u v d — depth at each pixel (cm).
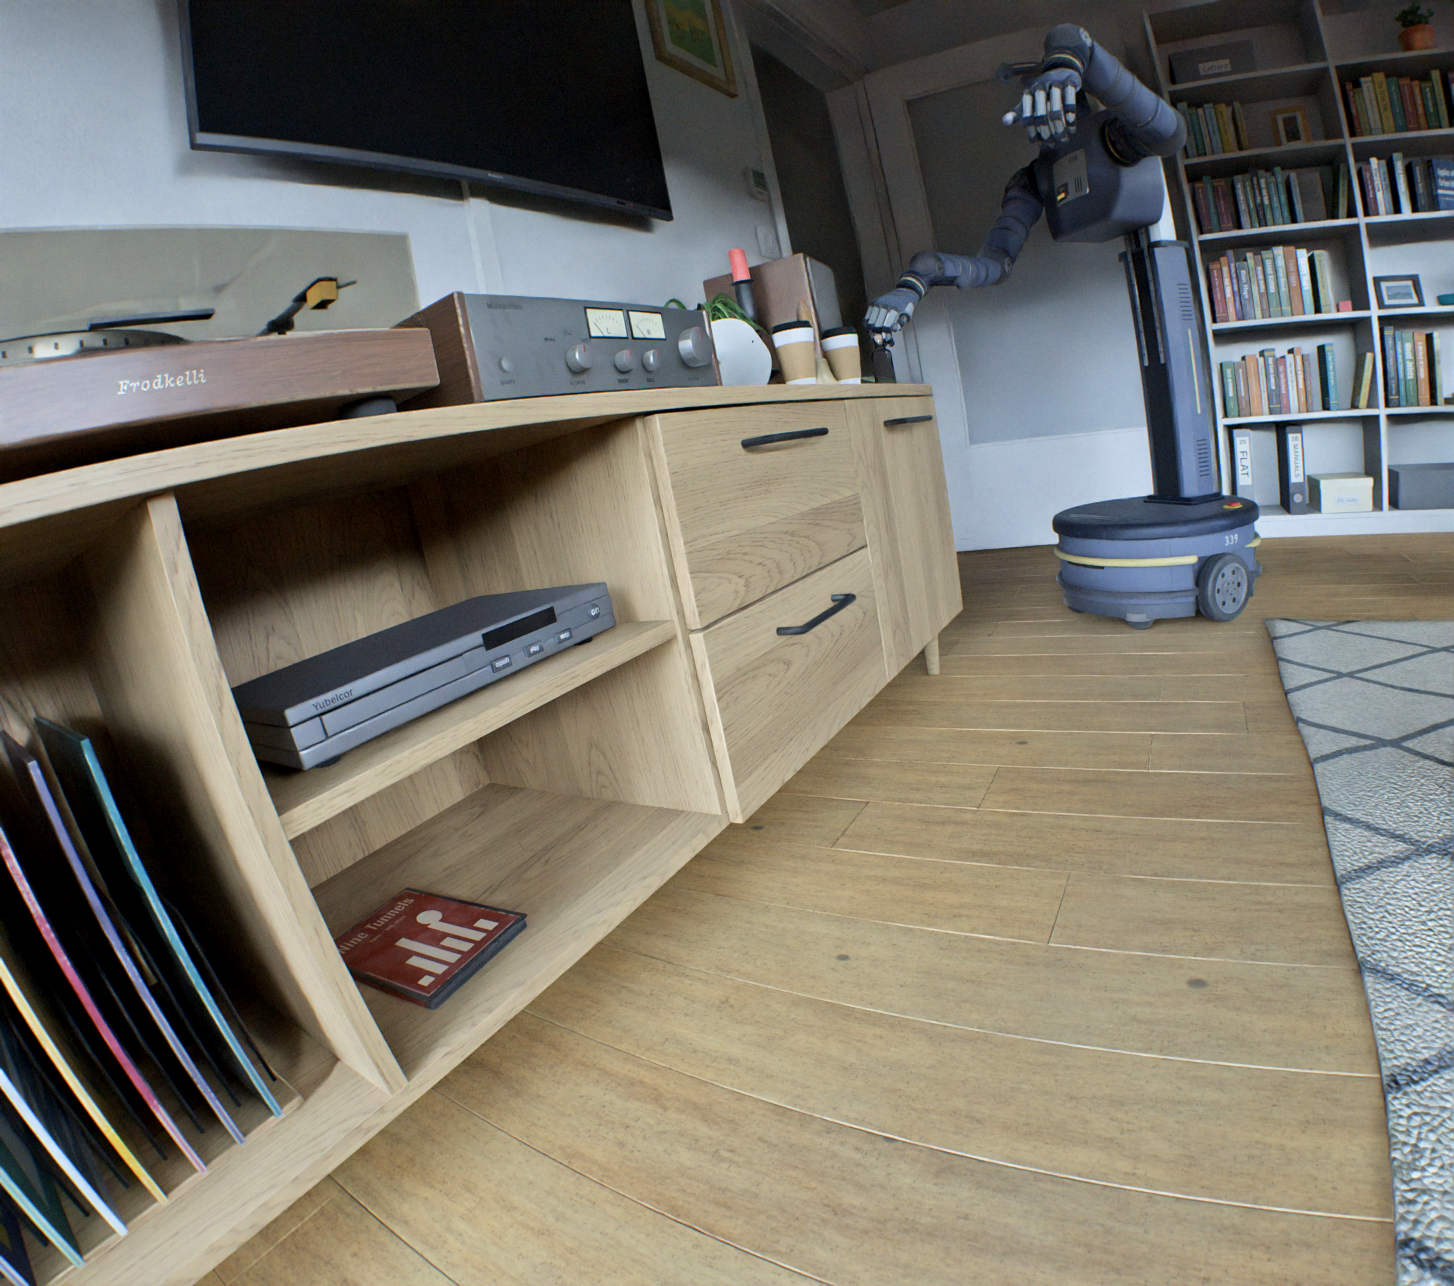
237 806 41.4
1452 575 154.5
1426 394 189.4
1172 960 65.4
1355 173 174.8
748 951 82.5
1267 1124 44.7
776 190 184.3
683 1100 62.0
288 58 68.6
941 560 147.6
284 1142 42.7
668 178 146.6
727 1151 55.5
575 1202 51.9
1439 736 86.4
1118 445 254.7
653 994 77.6
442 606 99.1
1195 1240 38.1
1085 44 81.5
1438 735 86.8
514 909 71.8
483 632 62.2
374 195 88.7
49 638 56.8
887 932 81.1
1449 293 188.9
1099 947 70.2
